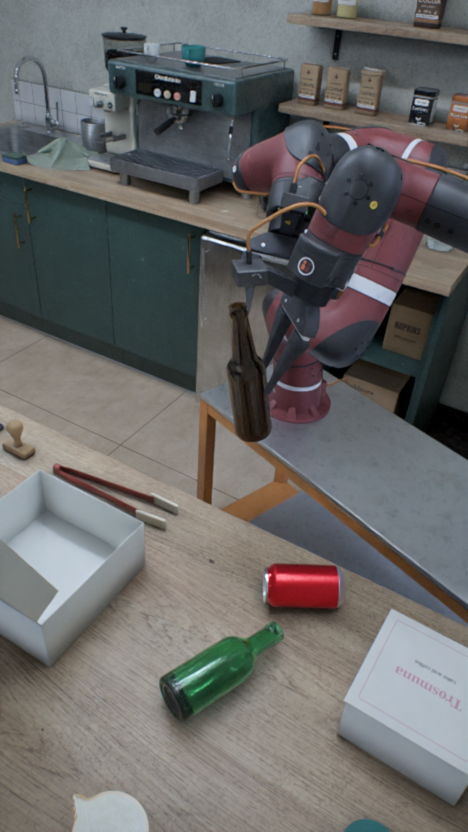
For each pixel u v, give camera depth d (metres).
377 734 0.781
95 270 2.879
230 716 0.840
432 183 0.898
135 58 2.426
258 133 2.426
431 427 2.949
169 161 2.569
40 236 2.955
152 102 2.560
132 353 3.124
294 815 0.748
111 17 2.867
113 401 2.950
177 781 0.770
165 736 0.813
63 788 0.755
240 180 1.128
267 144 1.075
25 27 3.130
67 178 2.670
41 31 3.094
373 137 1.347
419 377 2.321
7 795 0.745
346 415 1.732
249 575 1.032
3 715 0.821
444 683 0.809
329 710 0.855
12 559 0.710
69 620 0.880
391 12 2.291
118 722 0.823
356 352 1.395
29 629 0.848
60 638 0.876
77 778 0.765
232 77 2.213
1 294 3.324
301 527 1.942
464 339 2.761
